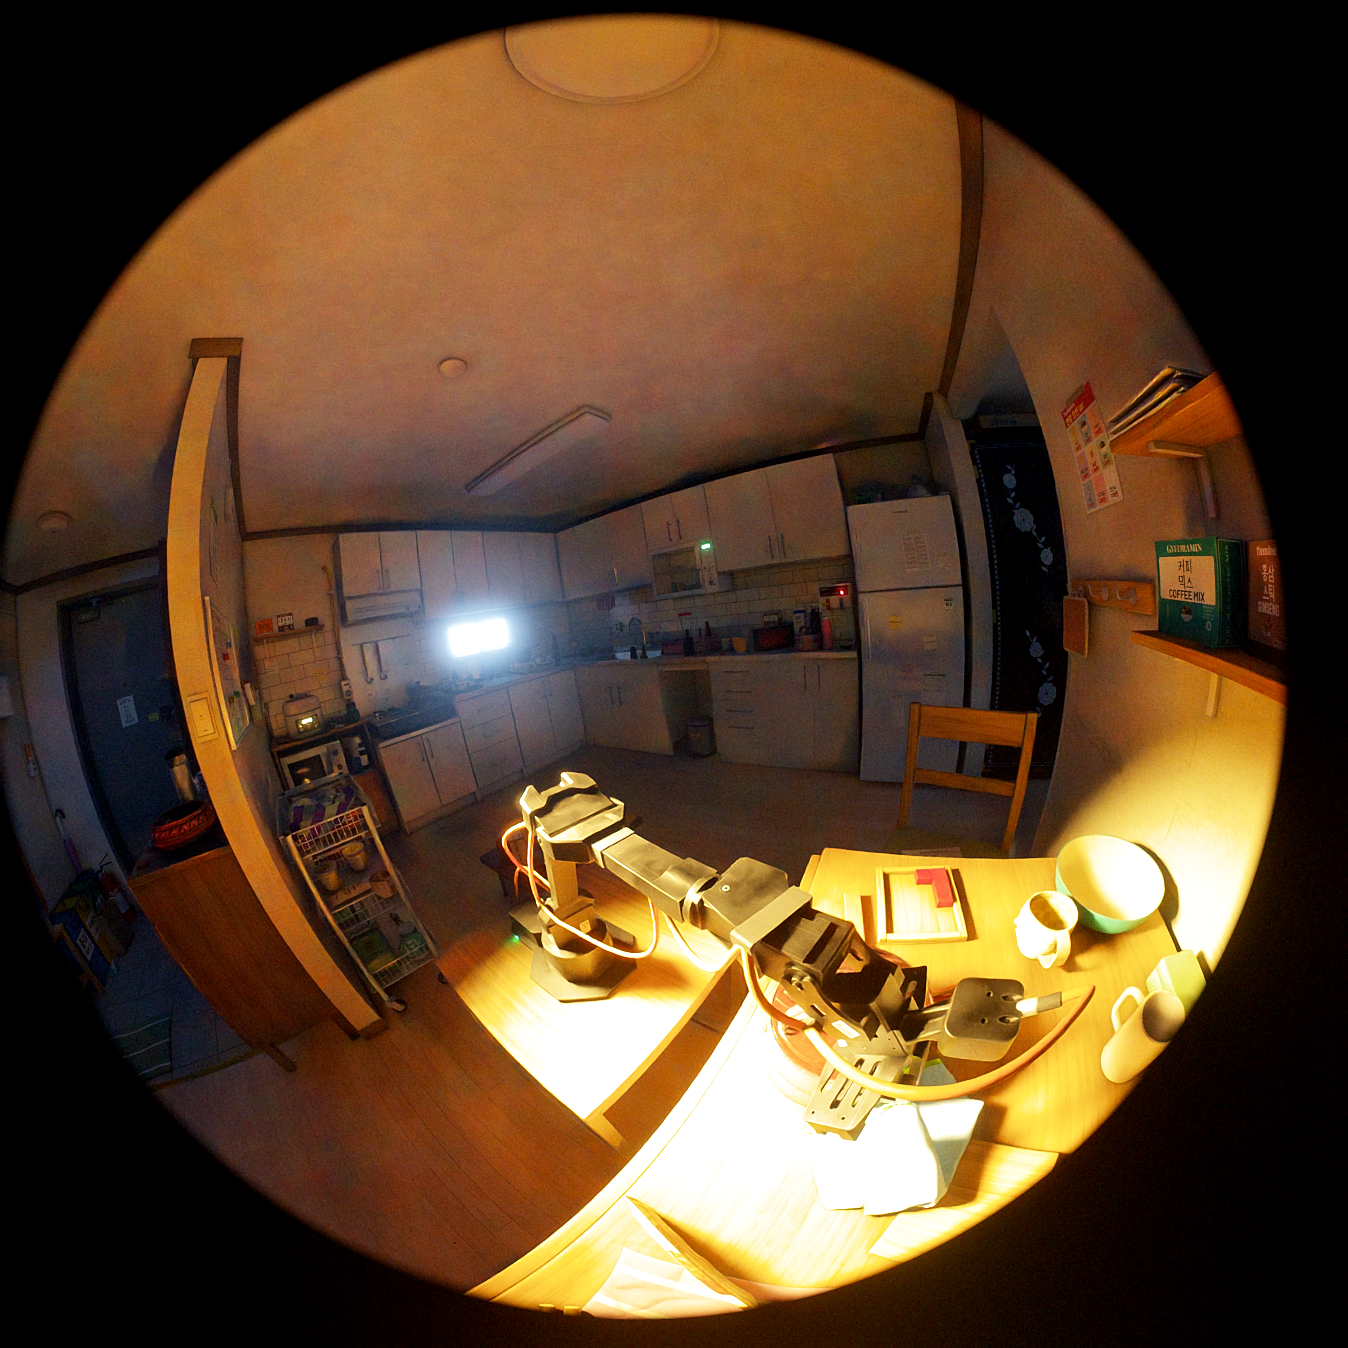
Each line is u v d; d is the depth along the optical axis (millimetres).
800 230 518
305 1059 465
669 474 2756
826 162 261
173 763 543
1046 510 1129
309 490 1494
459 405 1294
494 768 2735
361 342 706
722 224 535
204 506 514
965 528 1415
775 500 2353
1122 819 298
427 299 650
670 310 927
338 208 220
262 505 1373
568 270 688
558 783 2846
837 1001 154
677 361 1257
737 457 2482
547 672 3189
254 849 583
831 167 273
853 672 2079
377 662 2490
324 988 619
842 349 1101
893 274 600
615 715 3318
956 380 1029
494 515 3055
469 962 562
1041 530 1179
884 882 506
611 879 826
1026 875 365
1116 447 181
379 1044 652
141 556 905
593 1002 477
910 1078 110
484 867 1796
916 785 1854
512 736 2892
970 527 1397
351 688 2249
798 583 2682
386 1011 803
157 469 560
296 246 251
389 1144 300
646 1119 512
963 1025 91
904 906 437
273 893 595
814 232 515
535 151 265
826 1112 105
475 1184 259
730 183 388
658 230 563
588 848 346
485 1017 433
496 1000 474
